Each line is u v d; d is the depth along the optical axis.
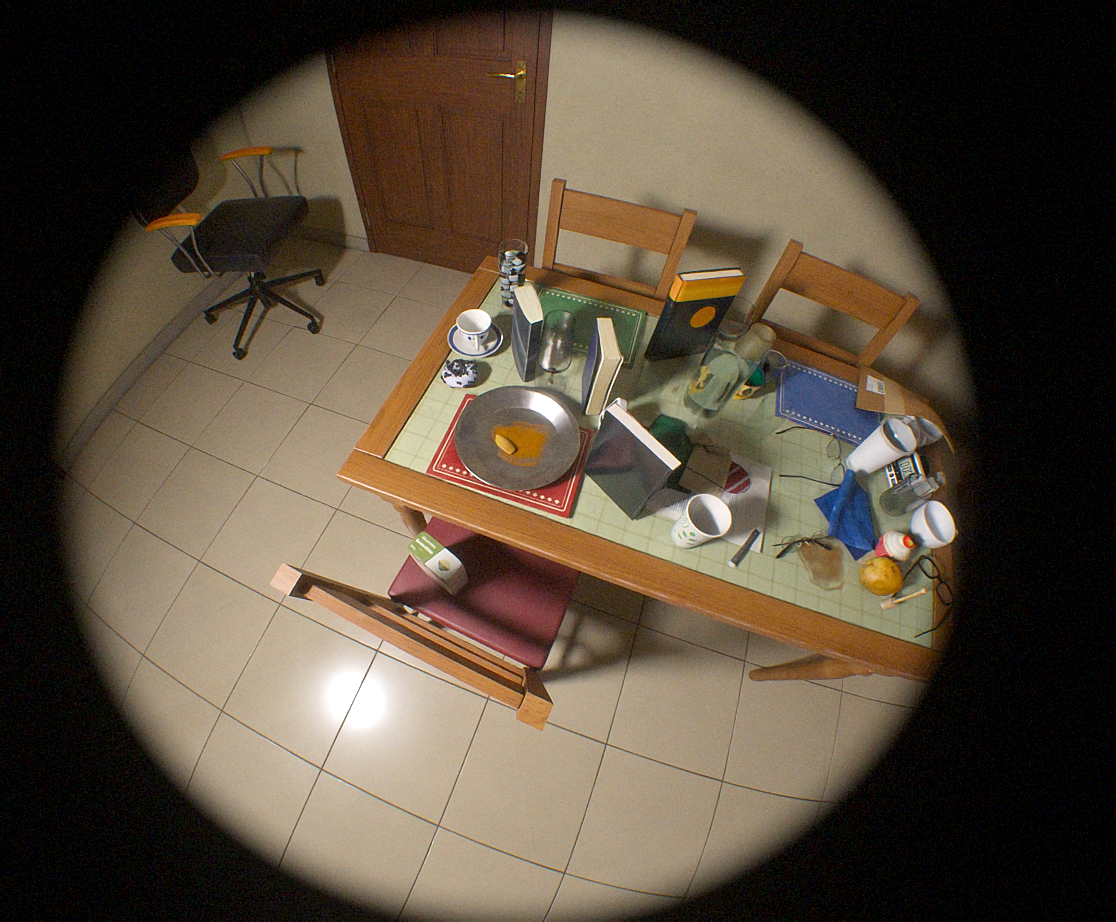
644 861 1.050
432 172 1.817
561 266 1.264
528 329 0.805
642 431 0.628
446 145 1.692
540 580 1.000
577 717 1.255
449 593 0.978
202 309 2.092
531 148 1.584
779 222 1.471
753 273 1.692
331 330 2.036
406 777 1.153
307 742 1.182
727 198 1.479
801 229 1.456
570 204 1.100
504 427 0.868
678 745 1.216
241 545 1.482
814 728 1.231
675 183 1.509
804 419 0.912
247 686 1.249
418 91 1.502
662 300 1.234
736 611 0.703
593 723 1.247
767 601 0.712
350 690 1.267
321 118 1.713
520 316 0.823
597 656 1.347
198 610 1.356
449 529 1.056
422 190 1.920
